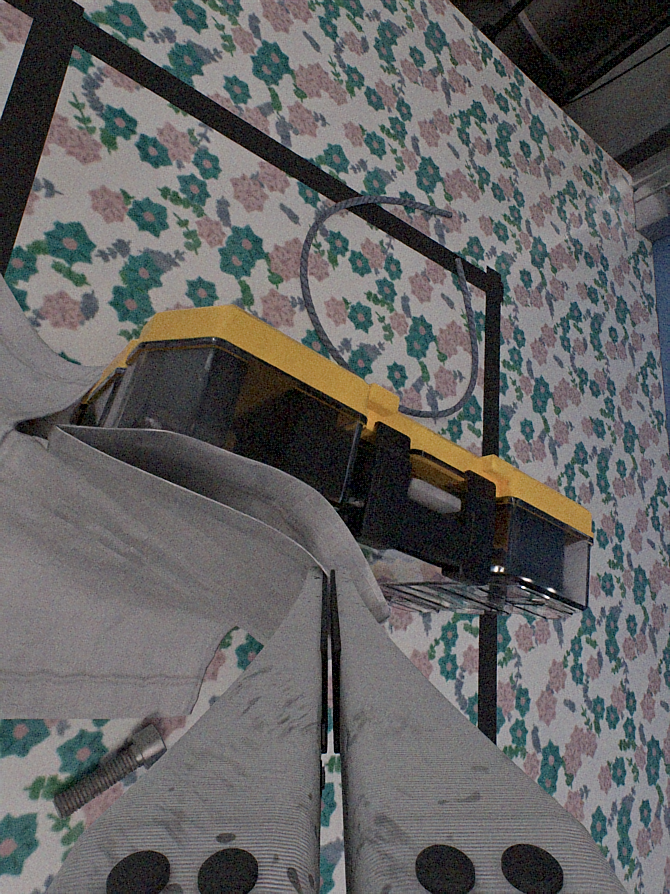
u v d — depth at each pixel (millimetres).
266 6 402
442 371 441
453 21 544
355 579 171
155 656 272
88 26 318
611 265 647
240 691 74
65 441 139
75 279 287
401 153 461
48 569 241
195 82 354
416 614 378
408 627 372
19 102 288
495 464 239
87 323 287
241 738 63
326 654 93
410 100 481
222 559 182
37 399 231
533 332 527
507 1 1367
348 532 173
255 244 358
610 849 450
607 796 461
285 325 360
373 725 65
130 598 252
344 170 418
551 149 613
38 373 253
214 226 342
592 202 648
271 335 182
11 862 230
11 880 229
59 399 235
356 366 389
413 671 81
